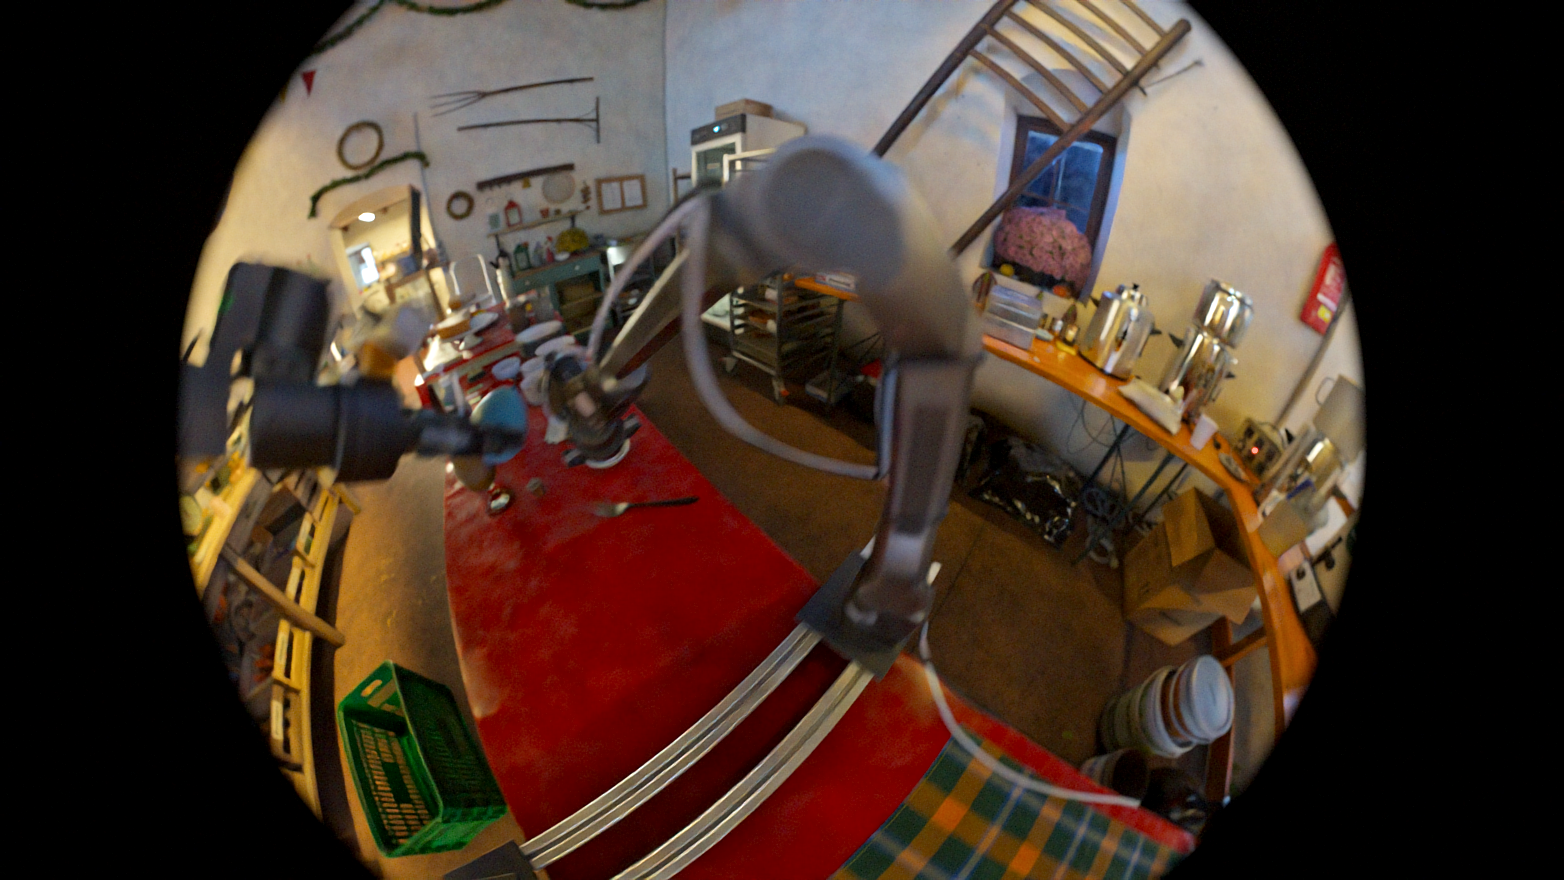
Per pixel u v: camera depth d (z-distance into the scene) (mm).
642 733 255
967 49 770
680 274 173
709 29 1667
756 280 138
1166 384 780
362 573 835
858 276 118
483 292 2370
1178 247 662
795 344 2071
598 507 509
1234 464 515
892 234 103
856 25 1097
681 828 174
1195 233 558
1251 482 448
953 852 132
